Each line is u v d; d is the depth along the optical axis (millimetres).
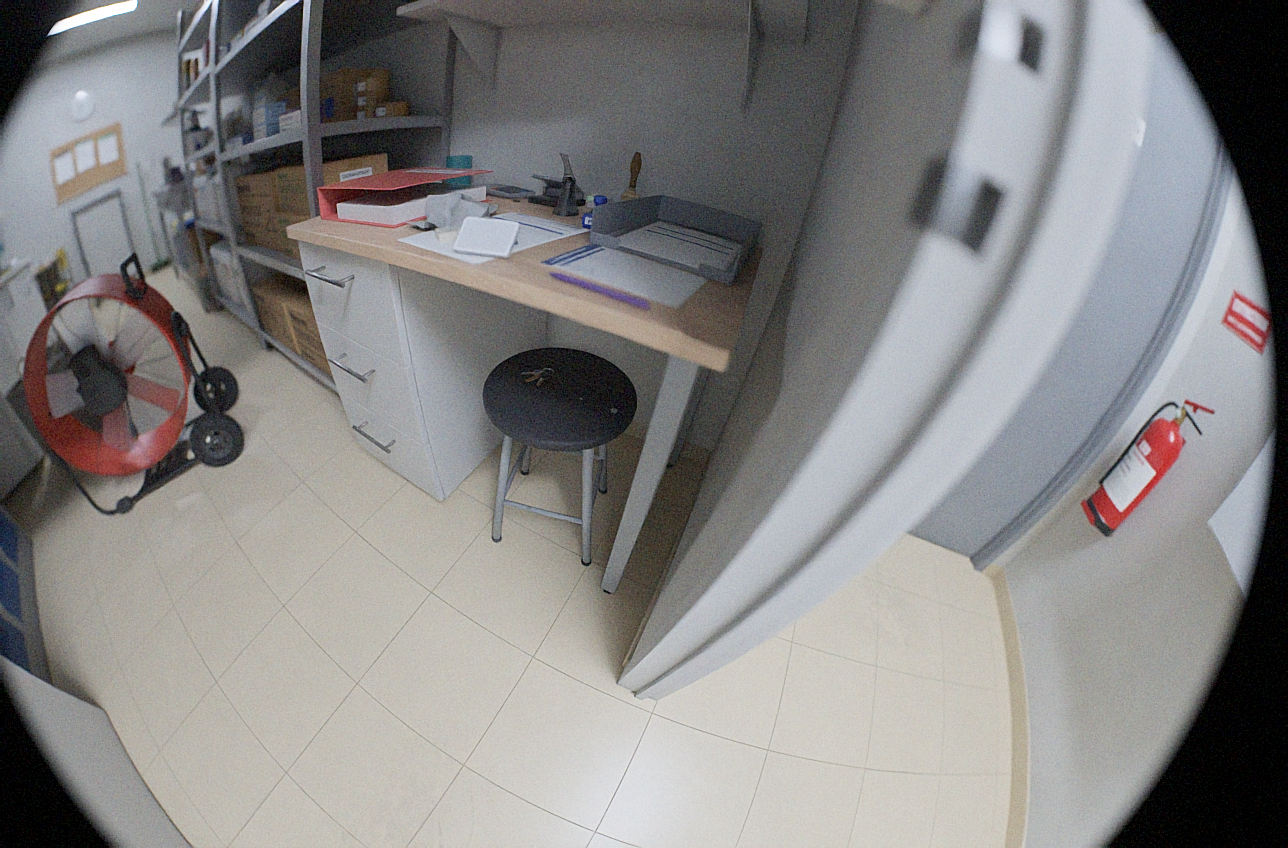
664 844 422
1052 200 76
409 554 872
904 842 322
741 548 296
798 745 592
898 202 171
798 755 572
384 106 766
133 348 597
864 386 178
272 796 305
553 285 453
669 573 838
